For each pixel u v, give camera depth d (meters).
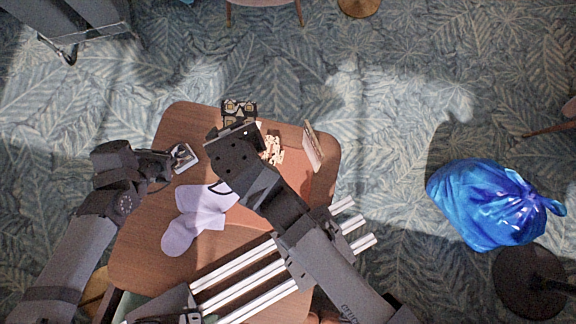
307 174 0.845
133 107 1.686
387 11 1.838
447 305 1.448
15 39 1.787
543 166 1.611
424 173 1.600
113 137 1.644
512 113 1.682
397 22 1.820
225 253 0.795
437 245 1.513
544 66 1.752
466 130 1.658
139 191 0.571
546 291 1.438
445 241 1.518
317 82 1.725
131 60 1.755
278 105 1.691
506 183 1.180
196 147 0.864
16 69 1.740
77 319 1.430
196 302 0.767
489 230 1.280
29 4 1.351
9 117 1.670
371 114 1.679
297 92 1.710
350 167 1.607
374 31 1.805
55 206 1.555
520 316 1.428
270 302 0.739
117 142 0.544
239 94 1.706
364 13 1.814
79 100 1.695
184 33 1.799
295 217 0.381
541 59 1.762
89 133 1.649
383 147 1.634
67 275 0.389
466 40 1.791
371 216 1.546
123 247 0.798
